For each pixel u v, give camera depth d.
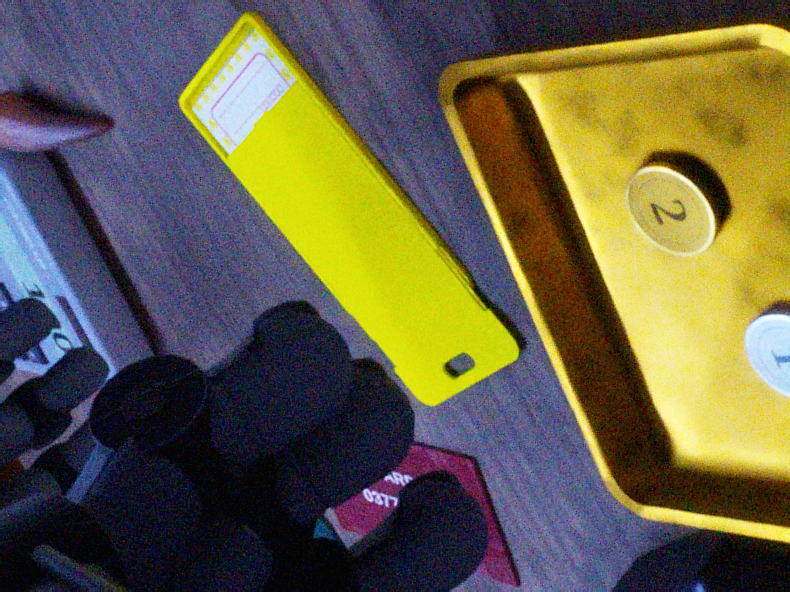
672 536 0.444
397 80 0.408
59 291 0.570
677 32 0.315
